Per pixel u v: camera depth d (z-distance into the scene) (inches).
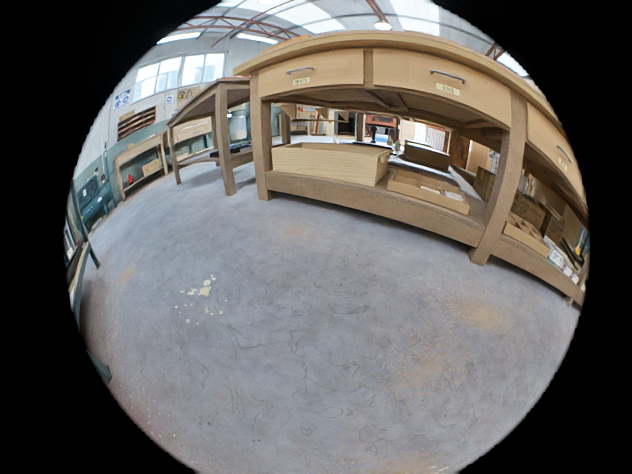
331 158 24.57
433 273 19.20
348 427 7.41
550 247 11.02
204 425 5.35
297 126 190.00
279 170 29.84
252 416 7.52
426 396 8.55
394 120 131.97
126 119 31.59
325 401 9.24
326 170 26.04
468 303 15.20
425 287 17.60
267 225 26.85
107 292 11.20
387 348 12.62
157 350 9.30
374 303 16.34
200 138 113.01
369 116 140.37
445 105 16.14
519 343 8.71
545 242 12.09
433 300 16.15
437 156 42.65
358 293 17.33
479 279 17.81
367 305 16.18
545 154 5.53
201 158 43.44
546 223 16.34
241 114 120.56
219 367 10.33
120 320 9.32
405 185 21.49
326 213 29.86
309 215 29.27
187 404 6.36
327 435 6.87
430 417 6.83
